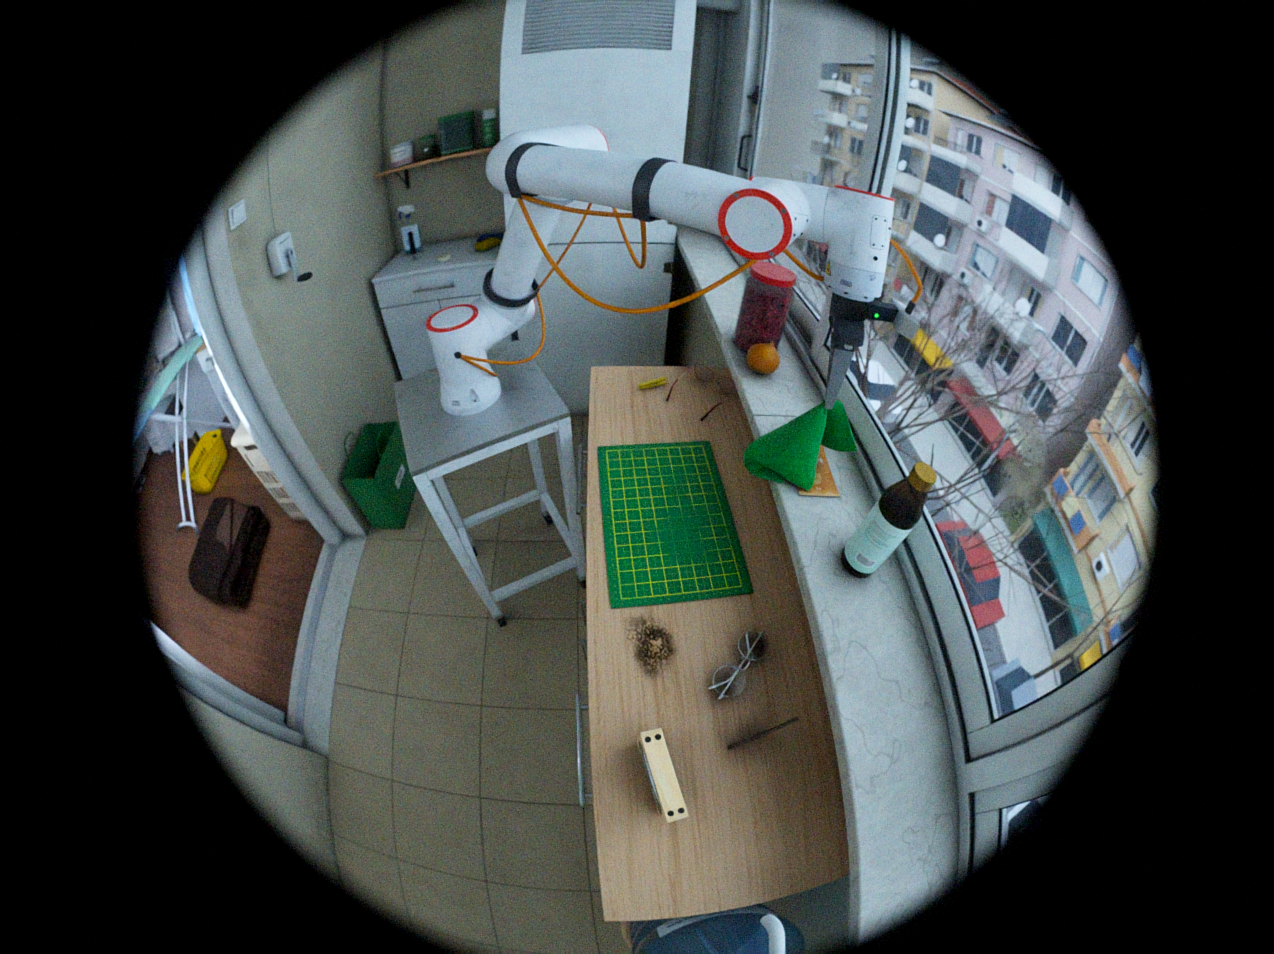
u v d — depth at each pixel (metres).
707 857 0.408
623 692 0.577
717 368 1.111
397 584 1.471
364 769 0.969
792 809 0.454
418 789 0.974
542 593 1.513
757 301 0.799
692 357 1.771
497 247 1.588
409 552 1.570
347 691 1.150
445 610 1.428
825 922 0.378
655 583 0.697
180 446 1.852
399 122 1.150
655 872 0.392
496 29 0.866
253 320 0.780
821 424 0.606
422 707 1.176
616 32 0.770
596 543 0.745
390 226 1.554
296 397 1.080
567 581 1.553
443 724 1.150
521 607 1.469
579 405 2.038
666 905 0.351
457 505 1.743
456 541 0.995
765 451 0.661
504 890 0.774
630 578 0.701
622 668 0.602
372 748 1.032
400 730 1.103
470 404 0.879
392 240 1.610
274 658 1.144
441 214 1.596
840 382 0.552
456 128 1.171
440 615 1.414
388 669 1.242
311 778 0.793
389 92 0.986
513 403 0.925
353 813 0.831
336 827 0.757
